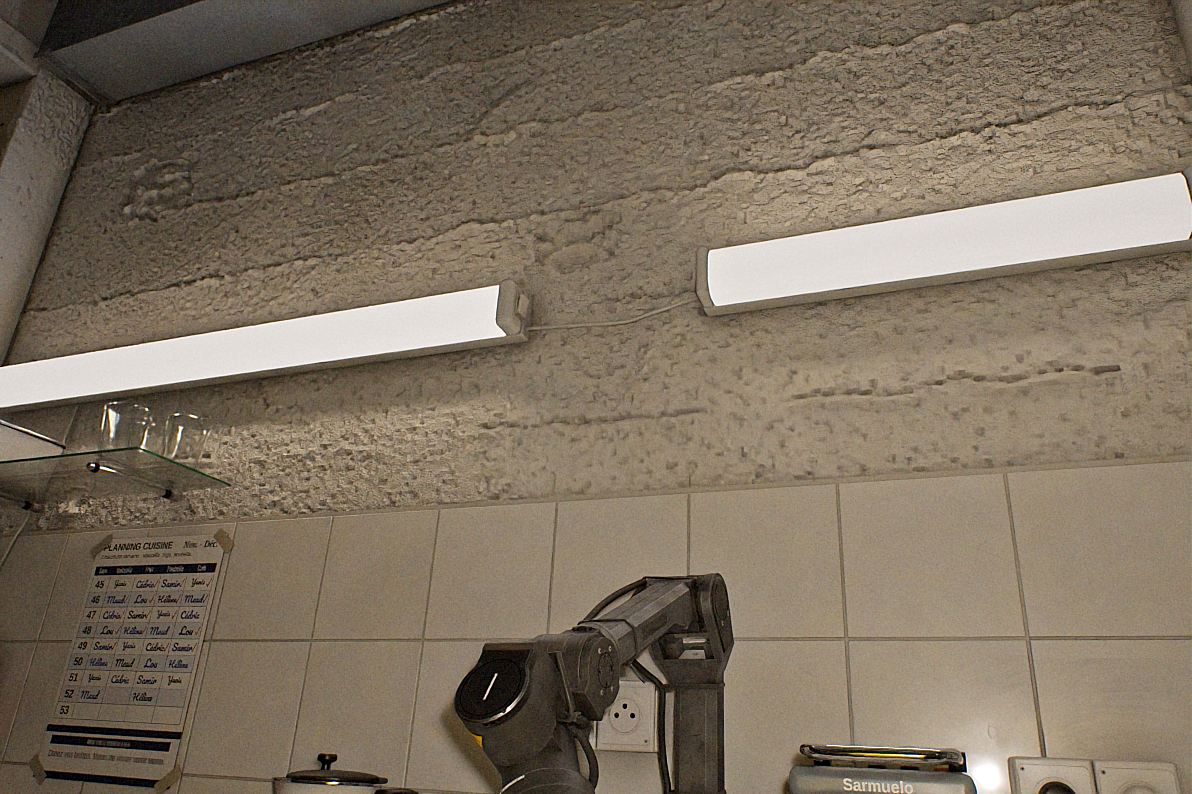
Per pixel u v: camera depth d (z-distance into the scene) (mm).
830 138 1381
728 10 1566
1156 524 995
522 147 1621
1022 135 1257
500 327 1389
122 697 1445
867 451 1165
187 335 1765
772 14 1525
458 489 1380
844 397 1201
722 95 1494
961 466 1113
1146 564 984
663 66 1569
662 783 1084
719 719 955
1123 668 954
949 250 1152
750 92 1472
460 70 1770
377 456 1465
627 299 1398
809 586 1110
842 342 1237
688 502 1216
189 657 1426
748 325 1304
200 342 1621
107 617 1526
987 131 1279
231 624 1423
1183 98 1191
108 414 1760
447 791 1182
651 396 1318
